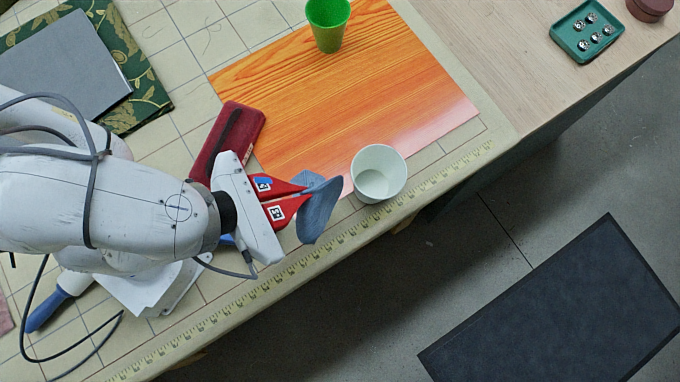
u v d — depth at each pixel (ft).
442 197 4.455
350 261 5.227
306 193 1.820
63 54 2.636
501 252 5.273
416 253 5.263
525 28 2.914
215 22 2.822
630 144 5.737
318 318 5.023
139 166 1.106
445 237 5.325
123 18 2.836
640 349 4.890
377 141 2.558
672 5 2.831
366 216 2.432
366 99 2.641
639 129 5.810
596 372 4.815
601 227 5.347
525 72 2.805
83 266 1.497
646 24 2.954
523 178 5.568
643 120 5.854
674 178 5.592
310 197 1.844
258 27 2.812
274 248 1.544
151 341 2.216
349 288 5.131
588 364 4.843
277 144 2.547
